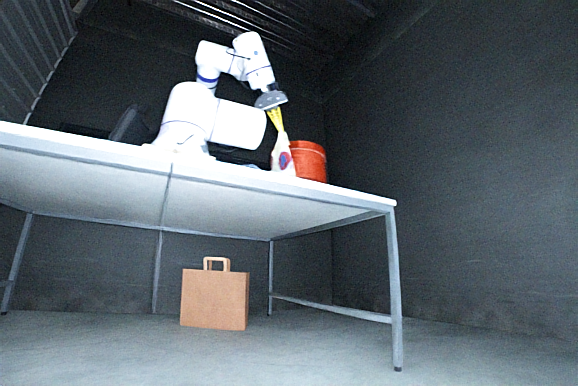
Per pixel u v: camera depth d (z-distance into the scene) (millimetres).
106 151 495
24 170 602
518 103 1100
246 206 985
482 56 1298
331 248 2530
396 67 2009
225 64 805
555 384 509
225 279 1442
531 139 1032
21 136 410
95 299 1380
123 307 1455
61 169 600
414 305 1525
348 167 2496
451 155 1465
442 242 1438
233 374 740
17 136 406
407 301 1585
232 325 1341
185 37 2352
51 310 1228
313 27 2567
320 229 1361
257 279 2030
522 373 594
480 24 1311
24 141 411
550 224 918
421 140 1707
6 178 672
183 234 1828
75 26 1611
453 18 1497
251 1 2253
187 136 632
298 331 1347
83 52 1747
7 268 1164
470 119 1358
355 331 1300
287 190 710
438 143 1567
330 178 2760
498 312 1050
